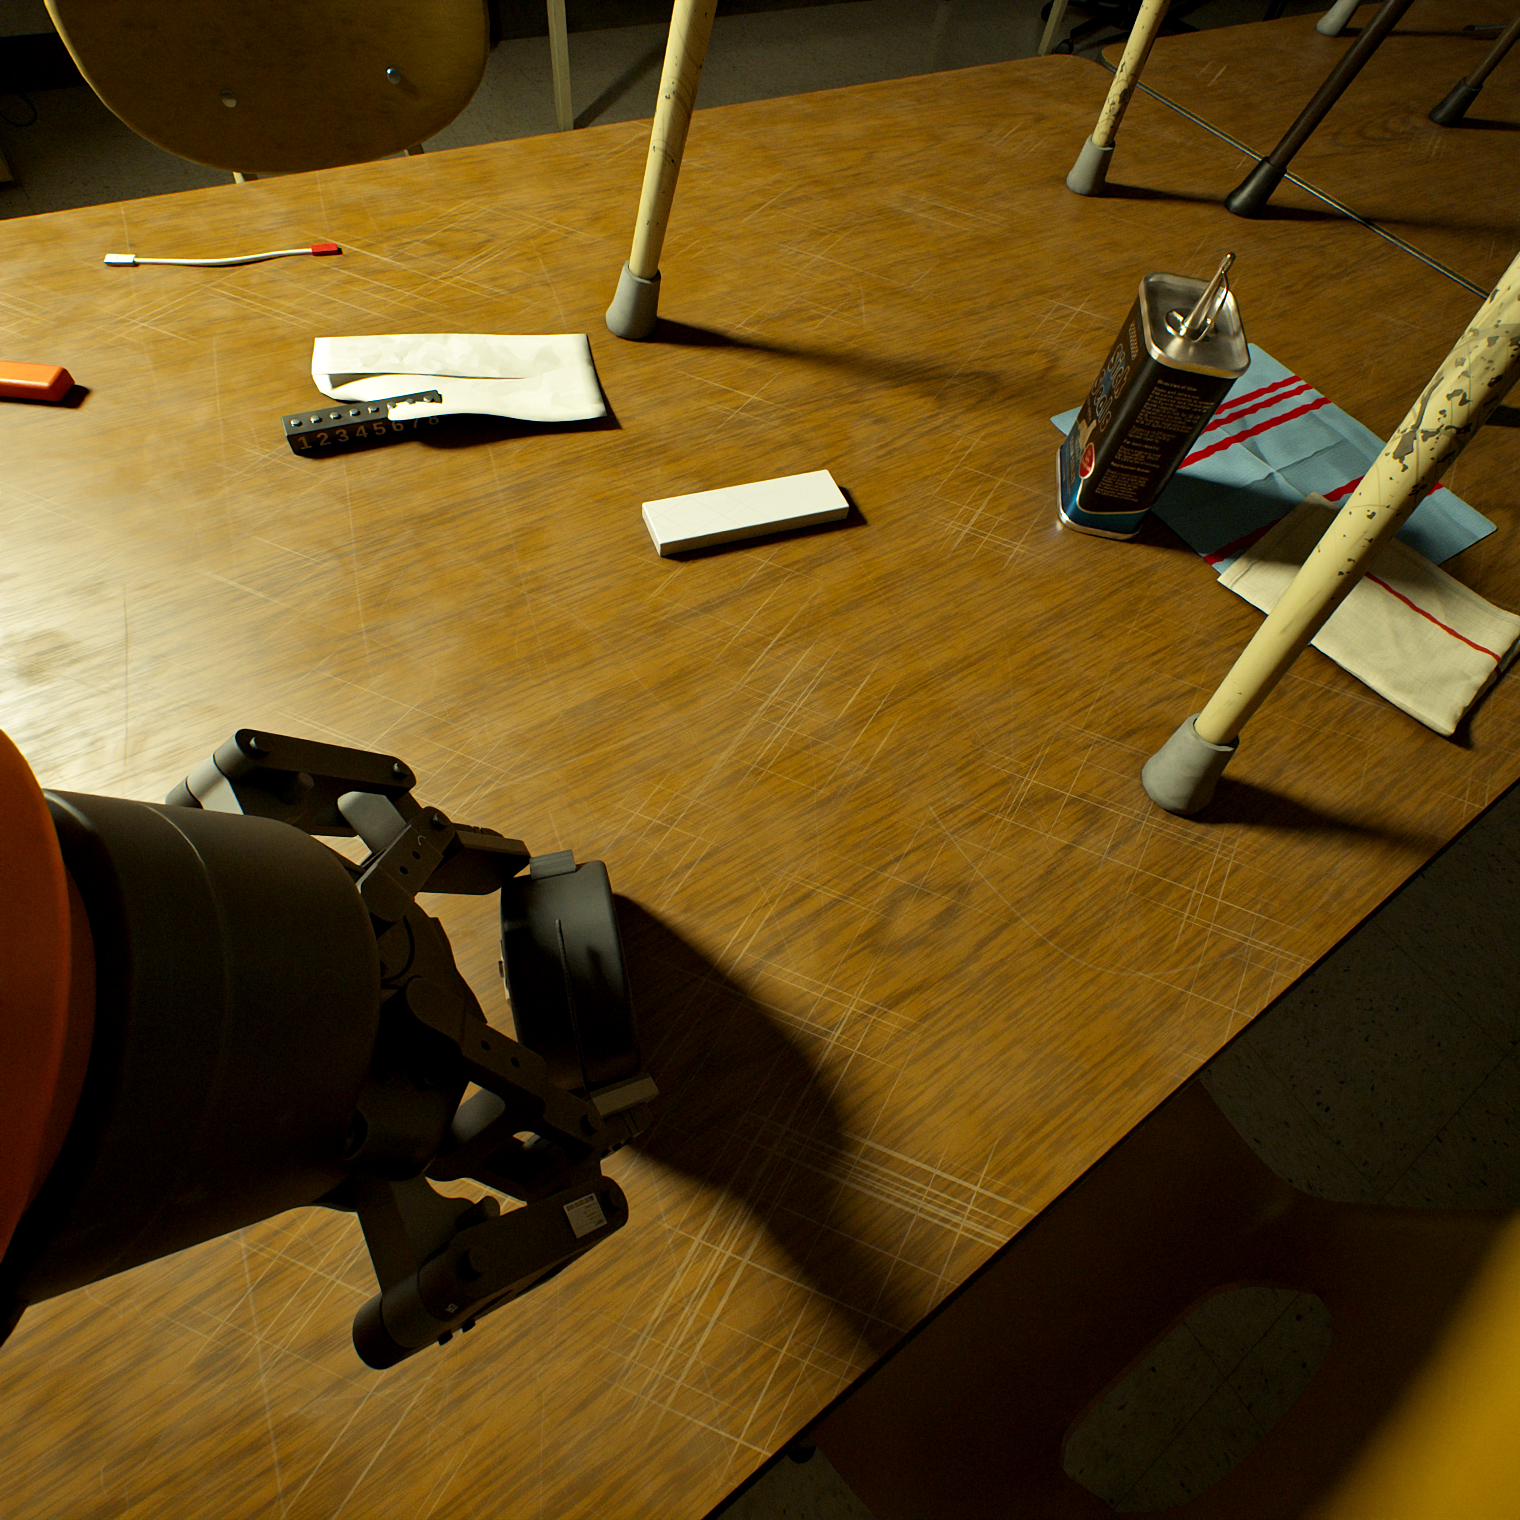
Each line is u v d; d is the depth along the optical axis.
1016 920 0.336
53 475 0.399
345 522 0.405
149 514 0.394
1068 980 0.326
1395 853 0.376
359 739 0.344
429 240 0.540
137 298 0.475
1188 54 0.887
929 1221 0.276
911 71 2.612
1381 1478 0.360
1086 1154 0.293
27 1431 0.224
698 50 0.389
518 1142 0.211
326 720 0.347
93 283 0.477
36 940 0.091
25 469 0.399
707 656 0.388
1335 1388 0.417
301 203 0.545
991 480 0.479
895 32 2.768
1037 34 2.913
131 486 0.401
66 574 0.370
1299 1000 1.120
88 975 0.110
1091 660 0.415
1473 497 0.526
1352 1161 1.017
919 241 0.613
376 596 0.384
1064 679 0.407
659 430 0.468
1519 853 1.292
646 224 0.457
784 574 0.421
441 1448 0.232
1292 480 0.511
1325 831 0.377
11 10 1.840
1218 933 0.344
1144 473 0.426
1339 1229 0.498
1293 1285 0.493
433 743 0.348
